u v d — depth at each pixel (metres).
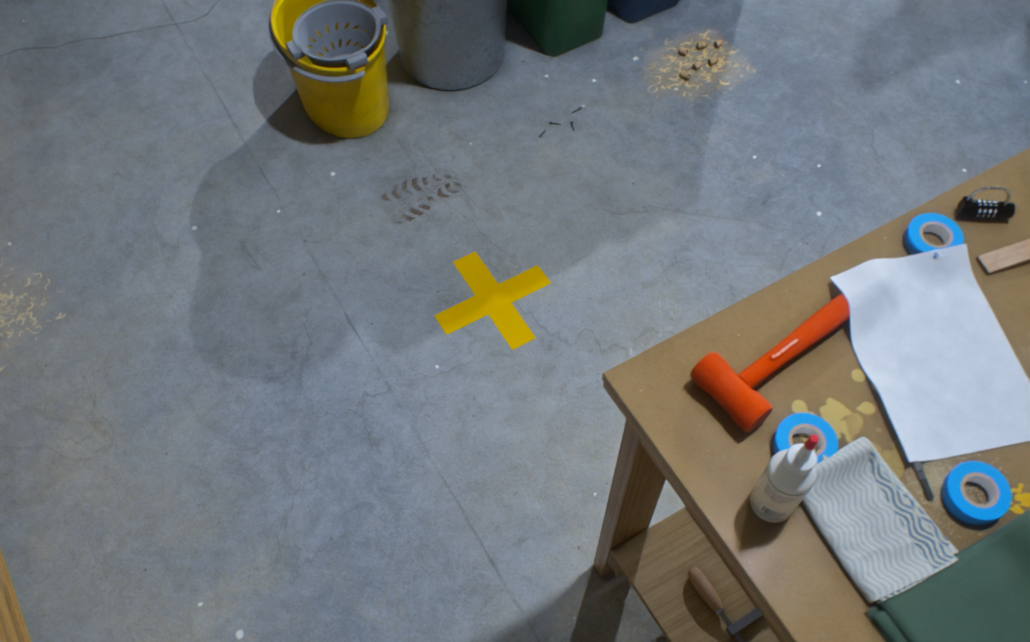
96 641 1.861
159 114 2.536
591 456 2.018
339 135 2.466
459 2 2.261
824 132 2.432
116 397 2.123
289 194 2.387
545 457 2.021
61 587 1.916
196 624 1.872
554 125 2.470
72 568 1.934
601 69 2.562
